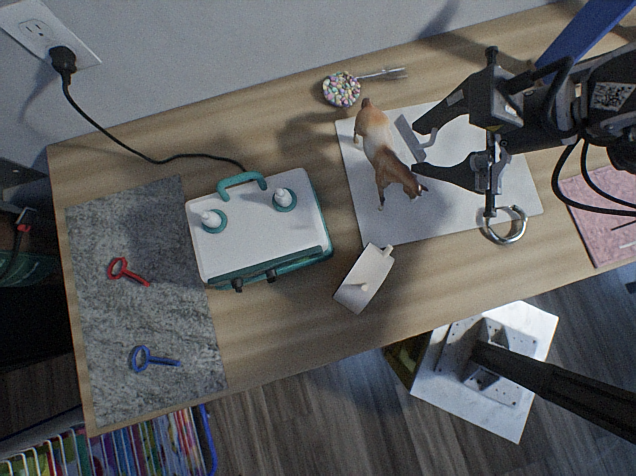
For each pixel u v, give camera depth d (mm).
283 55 583
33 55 440
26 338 984
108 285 555
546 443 1207
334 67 634
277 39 543
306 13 510
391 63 634
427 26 621
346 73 609
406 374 906
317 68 634
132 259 564
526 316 848
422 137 597
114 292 553
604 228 557
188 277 556
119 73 512
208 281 441
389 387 1257
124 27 442
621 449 1197
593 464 1189
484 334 797
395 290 547
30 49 426
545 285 544
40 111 535
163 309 546
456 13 610
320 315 541
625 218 559
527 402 806
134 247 568
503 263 552
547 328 841
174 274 557
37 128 569
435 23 619
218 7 456
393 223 566
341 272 555
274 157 598
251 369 526
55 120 564
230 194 462
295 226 451
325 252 503
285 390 1262
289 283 552
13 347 937
